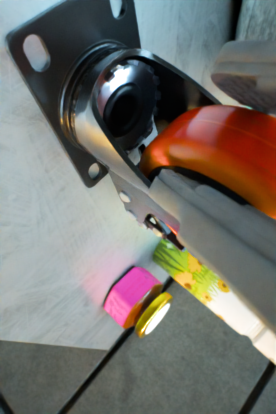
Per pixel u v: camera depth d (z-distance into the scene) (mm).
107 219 217
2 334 193
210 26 183
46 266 189
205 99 129
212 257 65
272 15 166
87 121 115
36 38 105
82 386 450
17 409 439
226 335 442
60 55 112
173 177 85
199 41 183
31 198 146
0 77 102
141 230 279
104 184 188
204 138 95
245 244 59
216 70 83
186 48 176
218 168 90
